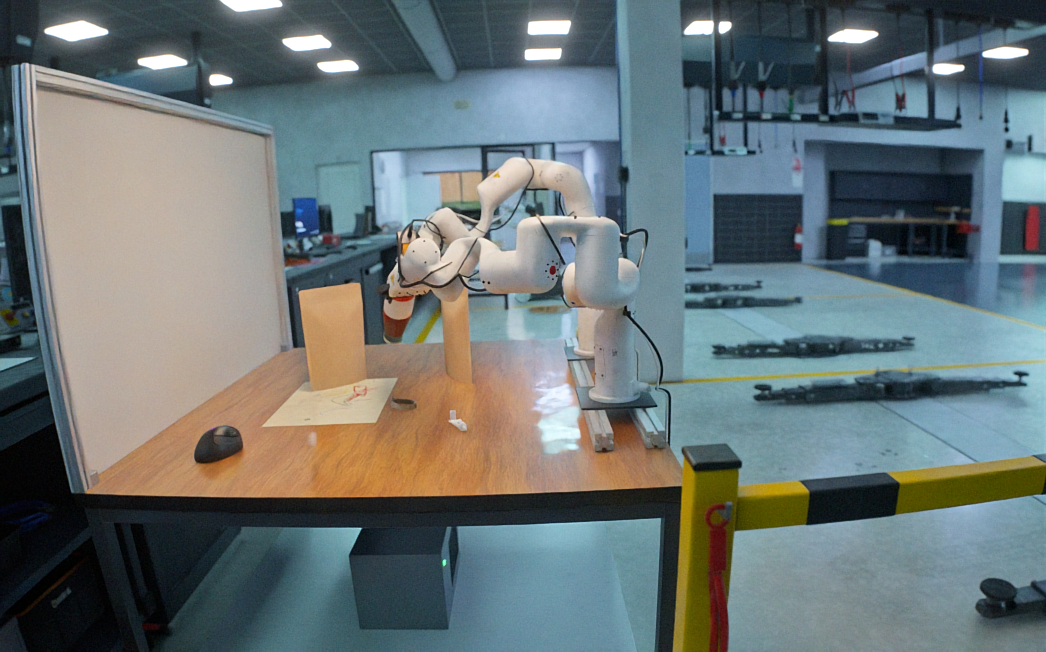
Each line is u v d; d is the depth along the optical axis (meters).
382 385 1.930
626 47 4.246
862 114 4.271
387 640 1.629
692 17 8.508
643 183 4.408
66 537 1.544
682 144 4.352
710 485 0.784
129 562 1.786
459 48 10.127
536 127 12.043
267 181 2.333
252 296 2.189
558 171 1.836
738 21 8.639
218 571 2.352
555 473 1.264
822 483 0.820
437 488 1.214
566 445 1.408
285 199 12.242
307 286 3.670
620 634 1.626
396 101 11.884
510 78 11.831
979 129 12.087
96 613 1.753
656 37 4.189
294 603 1.791
